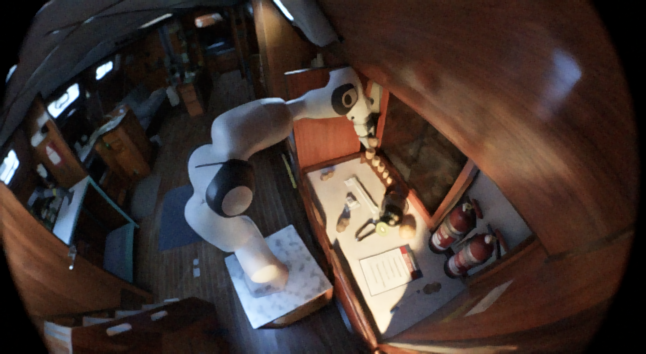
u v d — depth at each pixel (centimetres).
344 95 54.8
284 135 45.0
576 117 7.8
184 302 95.5
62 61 51.8
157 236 176.4
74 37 36.7
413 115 87.5
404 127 95.9
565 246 13.9
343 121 94.3
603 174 5.8
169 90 371.1
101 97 237.6
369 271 70.5
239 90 407.3
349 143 105.7
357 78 59.5
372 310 60.5
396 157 106.7
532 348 5.7
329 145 101.9
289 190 214.3
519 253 36.8
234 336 117.0
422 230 80.3
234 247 49.7
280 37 109.0
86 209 127.2
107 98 254.8
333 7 42.4
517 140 19.0
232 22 352.0
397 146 112.8
